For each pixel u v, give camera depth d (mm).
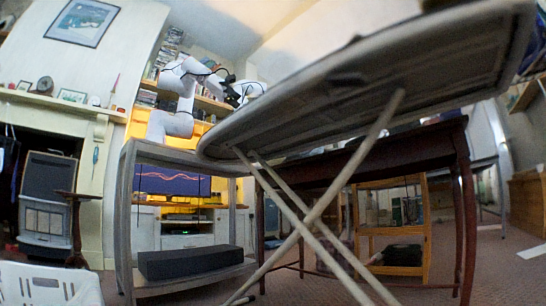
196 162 929
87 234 872
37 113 699
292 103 472
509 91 1059
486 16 108
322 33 2195
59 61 830
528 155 881
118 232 745
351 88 386
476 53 206
